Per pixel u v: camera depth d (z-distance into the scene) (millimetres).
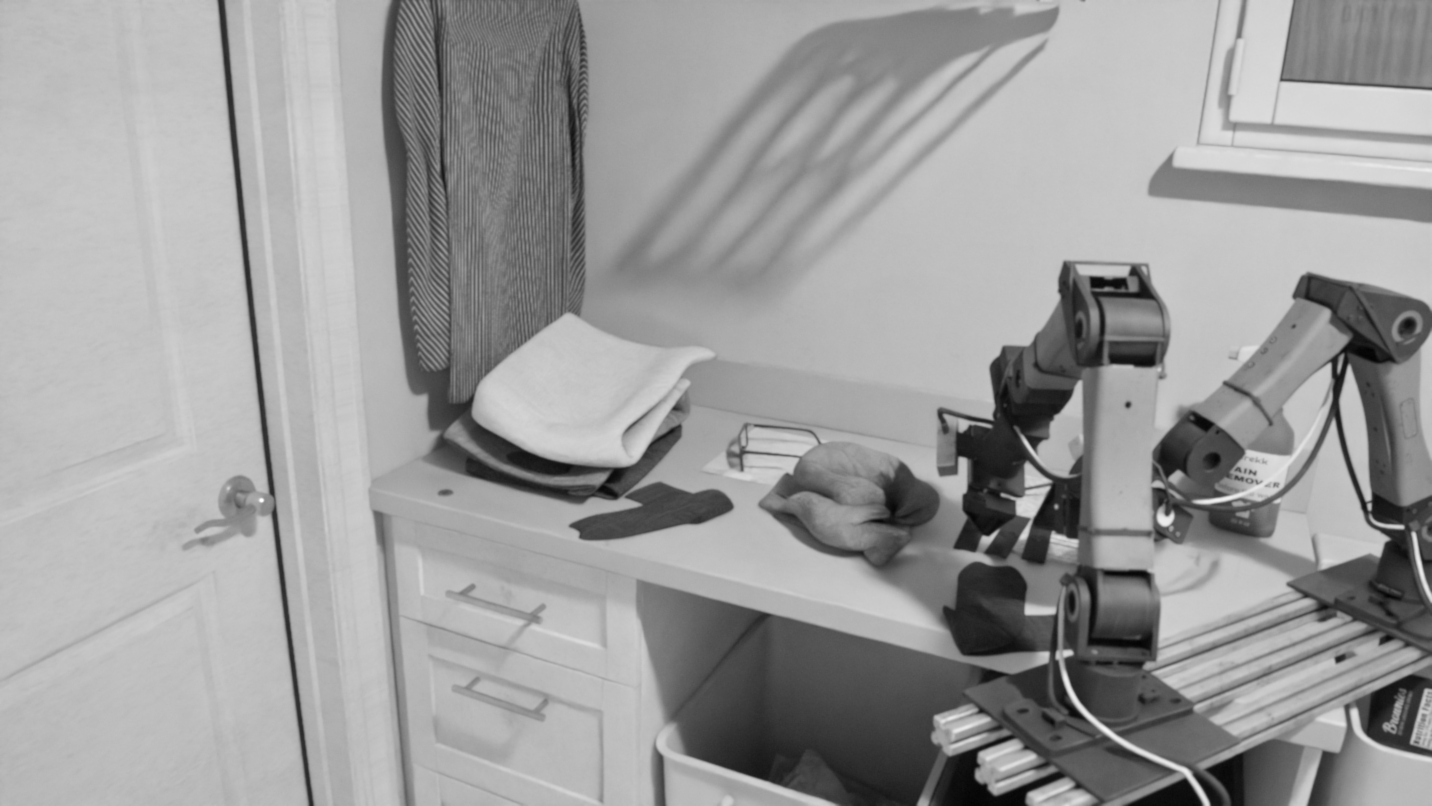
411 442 1695
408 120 1470
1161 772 932
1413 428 1148
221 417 1454
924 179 1720
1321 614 1275
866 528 1404
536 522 1489
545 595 1537
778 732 2024
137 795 1420
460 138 1554
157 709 1431
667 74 1863
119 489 1322
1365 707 1522
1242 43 1497
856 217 1788
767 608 1336
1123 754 957
